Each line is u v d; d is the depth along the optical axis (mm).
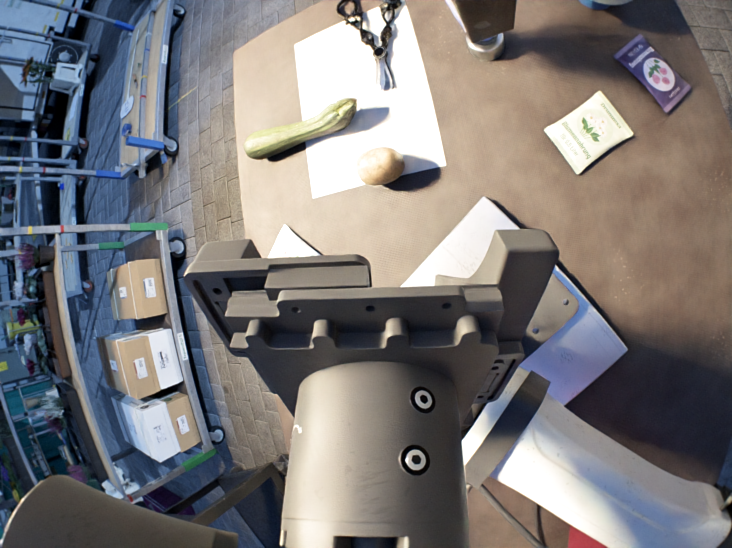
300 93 392
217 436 1730
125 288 1518
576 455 140
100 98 2380
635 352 255
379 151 308
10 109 1900
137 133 1624
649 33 198
